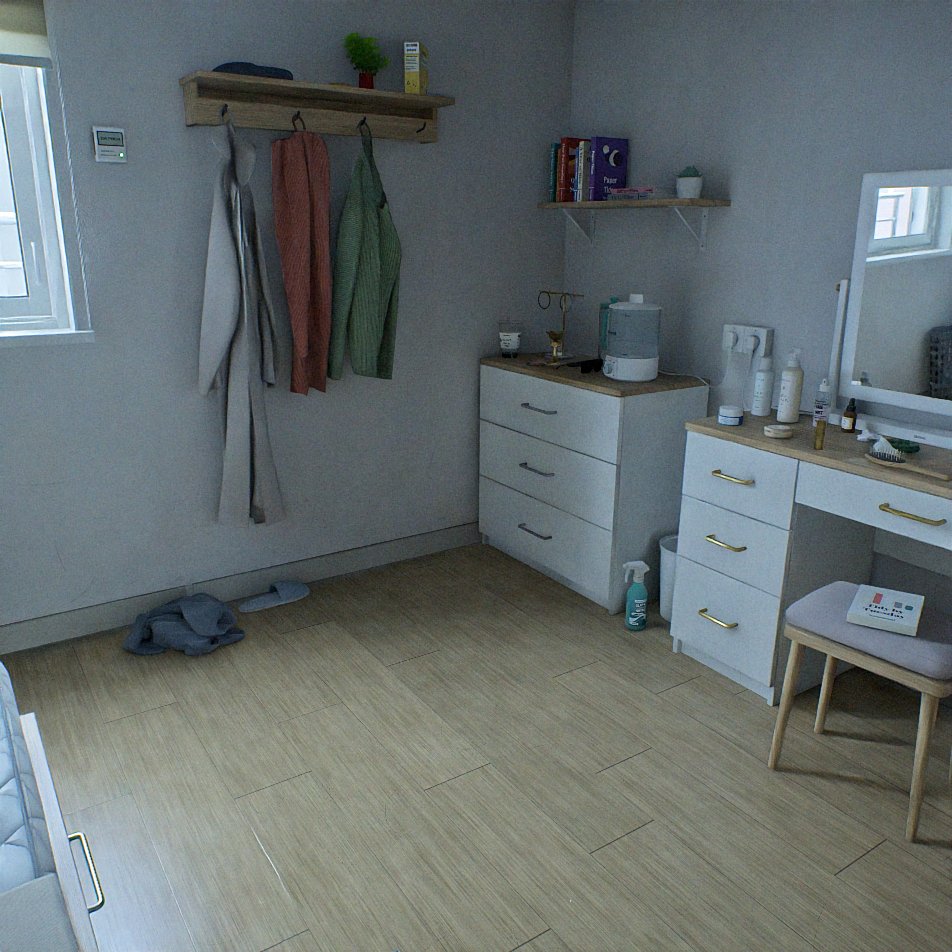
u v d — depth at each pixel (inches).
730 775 78.29
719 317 108.26
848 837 70.43
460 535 133.24
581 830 70.91
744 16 98.46
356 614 110.08
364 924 61.10
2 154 132.39
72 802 73.66
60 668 95.89
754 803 74.49
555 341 120.04
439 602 113.88
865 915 62.39
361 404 117.95
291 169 97.93
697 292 110.67
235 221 95.37
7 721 53.98
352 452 119.02
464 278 122.43
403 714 87.55
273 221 104.64
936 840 70.19
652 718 87.32
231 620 103.97
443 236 118.76
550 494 116.58
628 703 90.04
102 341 96.88
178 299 100.50
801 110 94.18
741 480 85.87
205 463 107.32
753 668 90.04
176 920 61.27
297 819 71.85
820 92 91.96
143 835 69.77
